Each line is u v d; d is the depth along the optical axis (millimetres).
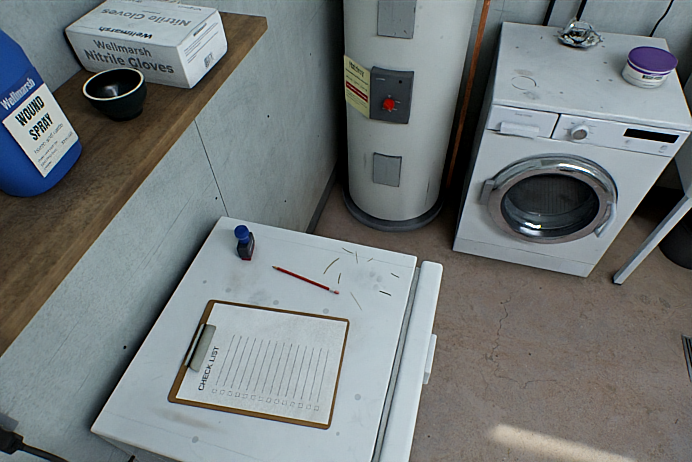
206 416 830
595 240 1801
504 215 1788
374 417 823
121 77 610
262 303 982
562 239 1783
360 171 2023
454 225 2217
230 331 935
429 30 1442
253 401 842
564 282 1992
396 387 864
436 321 1883
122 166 544
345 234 2195
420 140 1797
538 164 1556
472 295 1960
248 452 789
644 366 1740
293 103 1604
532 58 1603
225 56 705
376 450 802
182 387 862
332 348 906
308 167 1927
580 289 1968
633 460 1531
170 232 1018
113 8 675
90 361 847
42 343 728
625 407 1643
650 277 2000
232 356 900
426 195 2091
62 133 517
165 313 971
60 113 510
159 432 814
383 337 924
